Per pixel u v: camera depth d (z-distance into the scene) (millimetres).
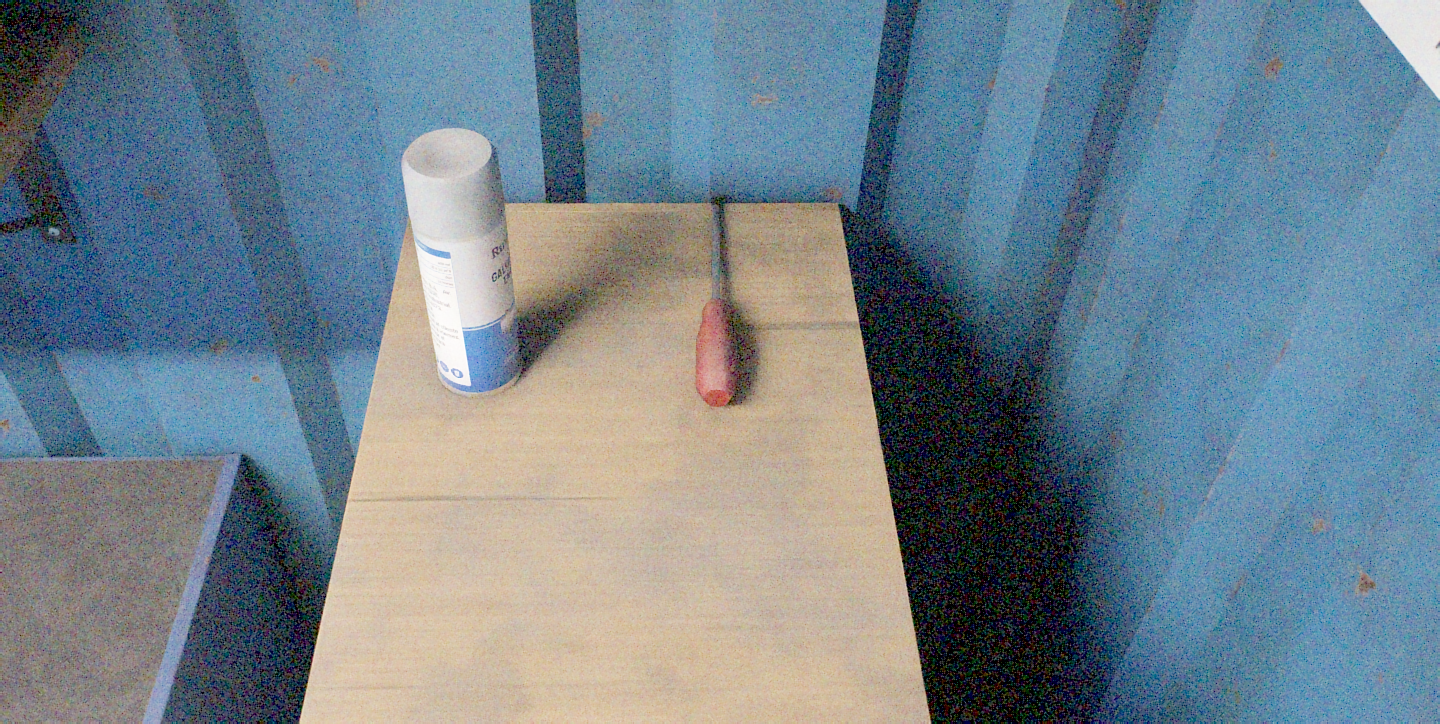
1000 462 1347
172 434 1307
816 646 764
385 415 894
